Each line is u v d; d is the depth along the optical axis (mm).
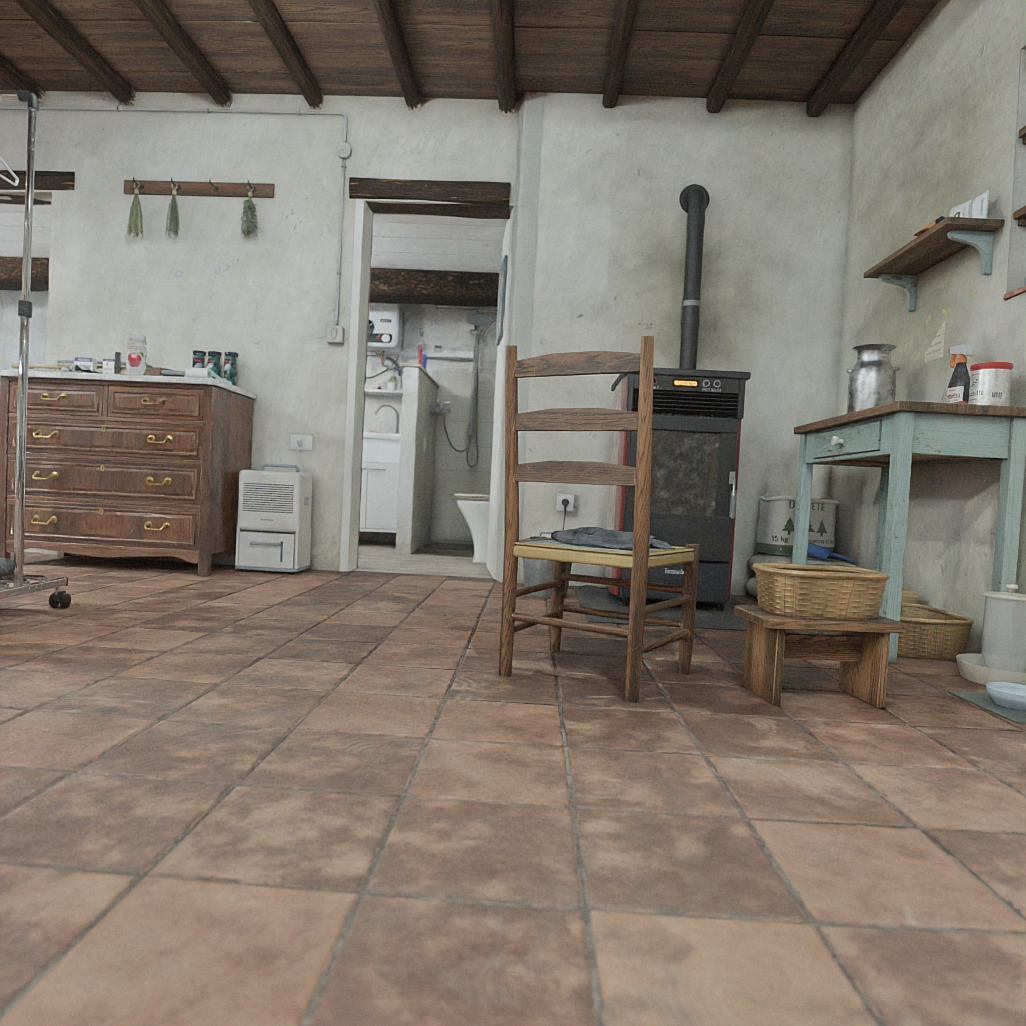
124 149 3640
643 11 2847
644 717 1460
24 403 2060
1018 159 2203
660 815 1005
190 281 3653
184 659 1730
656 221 3474
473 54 3193
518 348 3519
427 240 4283
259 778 1062
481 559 4449
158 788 1006
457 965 663
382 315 5454
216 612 2363
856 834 972
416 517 5020
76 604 2369
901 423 2062
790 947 713
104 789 992
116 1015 575
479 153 3573
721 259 3468
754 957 695
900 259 2601
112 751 1133
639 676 1562
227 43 3185
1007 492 2061
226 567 3583
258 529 3424
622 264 3488
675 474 3109
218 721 1302
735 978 662
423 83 3444
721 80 3185
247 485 3411
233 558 3703
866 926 761
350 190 3584
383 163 3592
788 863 885
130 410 3193
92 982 611
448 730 1321
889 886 839
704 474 3105
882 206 3081
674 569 2890
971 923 767
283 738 1243
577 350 3512
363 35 3088
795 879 847
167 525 3200
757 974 669
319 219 3617
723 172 3452
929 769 1234
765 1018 611
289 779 1064
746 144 3442
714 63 3163
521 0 2821
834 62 3098
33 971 621
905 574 2748
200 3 2921
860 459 2644
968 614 2333
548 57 3187
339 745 1215
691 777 1152
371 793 1035
